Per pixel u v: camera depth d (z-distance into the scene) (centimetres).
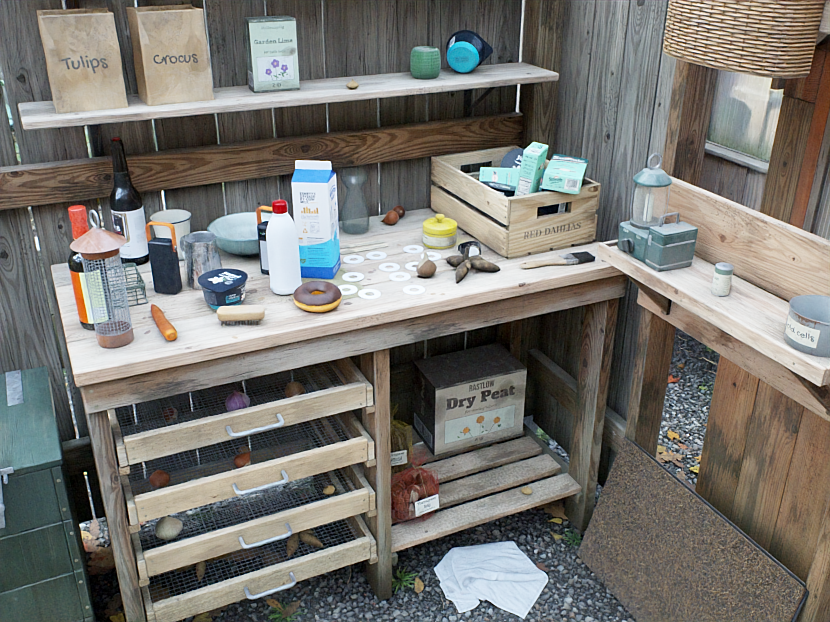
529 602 221.3
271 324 174.6
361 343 182.6
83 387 159.7
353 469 212.7
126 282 181.4
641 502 217.5
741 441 215.6
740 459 217.2
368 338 182.9
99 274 167.4
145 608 191.6
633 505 219.9
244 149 210.8
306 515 198.0
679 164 190.4
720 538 195.6
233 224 214.6
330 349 179.8
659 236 174.5
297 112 216.6
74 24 172.2
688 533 203.7
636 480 219.7
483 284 193.0
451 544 241.6
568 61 229.8
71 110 177.9
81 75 176.5
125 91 181.0
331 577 229.4
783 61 148.2
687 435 289.7
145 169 202.5
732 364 213.4
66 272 197.9
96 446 167.9
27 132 191.9
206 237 192.0
